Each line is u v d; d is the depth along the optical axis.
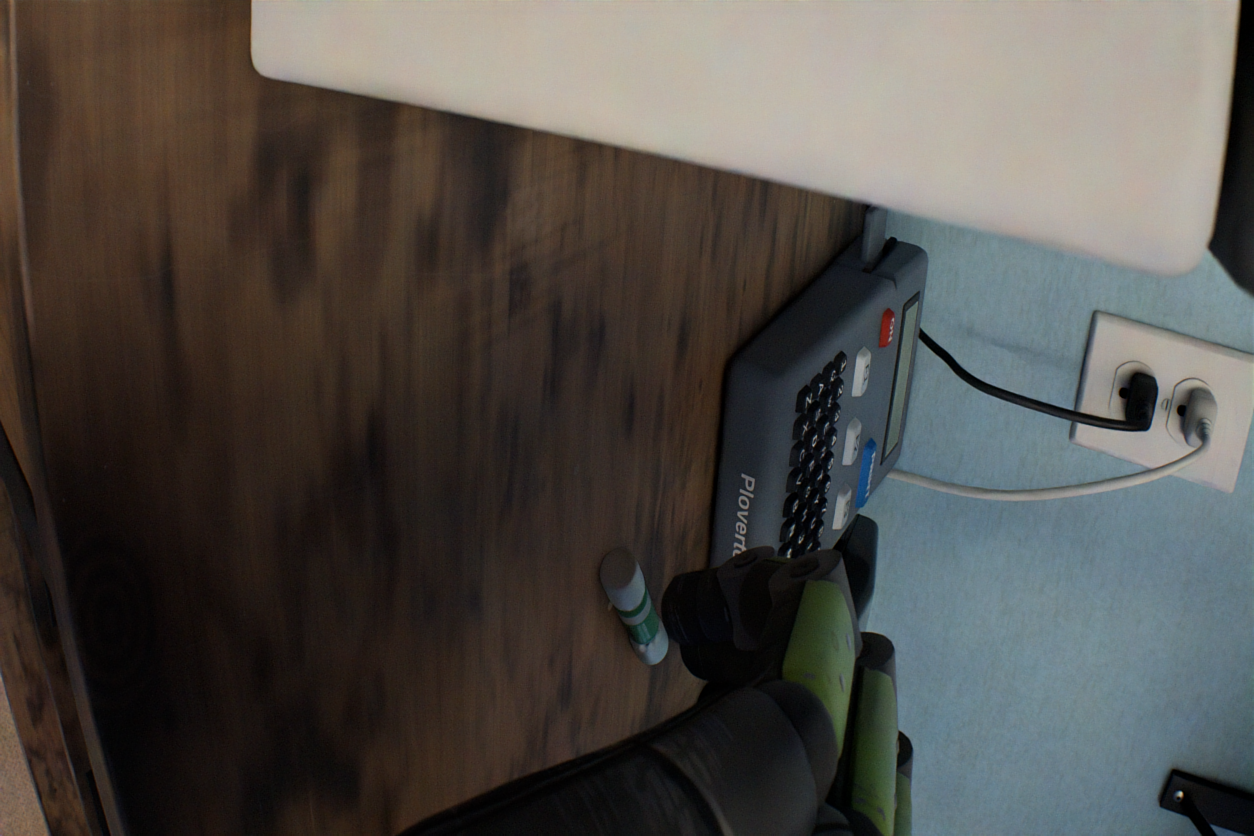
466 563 0.181
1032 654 0.433
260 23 0.097
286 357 0.130
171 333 0.110
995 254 0.433
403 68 0.079
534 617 0.210
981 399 0.446
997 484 0.443
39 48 0.087
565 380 0.205
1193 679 0.362
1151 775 0.380
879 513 0.497
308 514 0.138
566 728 0.237
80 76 0.092
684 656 0.160
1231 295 0.342
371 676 0.158
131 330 0.104
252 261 0.121
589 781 0.075
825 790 0.081
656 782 0.074
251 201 0.120
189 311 0.112
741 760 0.076
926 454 0.472
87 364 0.099
